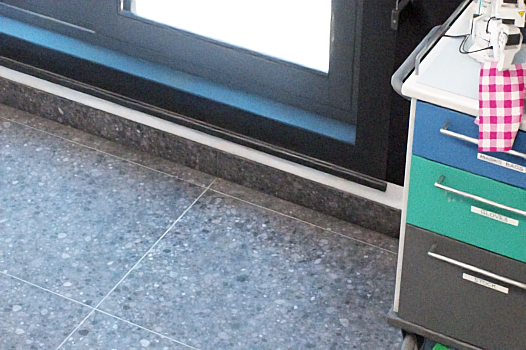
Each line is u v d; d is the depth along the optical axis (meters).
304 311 3.778
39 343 3.679
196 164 4.256
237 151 4.157
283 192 4.140
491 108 2.982
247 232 4.039
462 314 3.357
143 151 4.340
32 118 4.482
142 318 3.755
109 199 4.156
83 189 4.194
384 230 4.025
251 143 4.067
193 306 3.792
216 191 4.190
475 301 3.314
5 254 3.959
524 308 3.251
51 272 3.899
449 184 3.159
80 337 3.697
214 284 3.862
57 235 4.025
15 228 4.049
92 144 4.373
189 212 4.110
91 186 4.205
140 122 4.293
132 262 3.933
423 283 3.364
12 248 3.979
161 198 4.161
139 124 4.286
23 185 4.208
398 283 3.434
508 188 3.084
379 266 3.924
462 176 3.128
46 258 3.946
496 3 2.918
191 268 3.914
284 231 4.043
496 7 2.907
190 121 4.144
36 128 4.439
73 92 4.367
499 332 3.330
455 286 3.319
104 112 4.336
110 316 3.760
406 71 3.203
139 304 3.798
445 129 3.045
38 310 3.778
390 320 3.488
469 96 3.028
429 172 3.168
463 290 3.313
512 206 3.106
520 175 3.049
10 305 3.793
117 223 4.068
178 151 4.264
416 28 3.603
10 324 3.735
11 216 4.092
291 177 4.091
